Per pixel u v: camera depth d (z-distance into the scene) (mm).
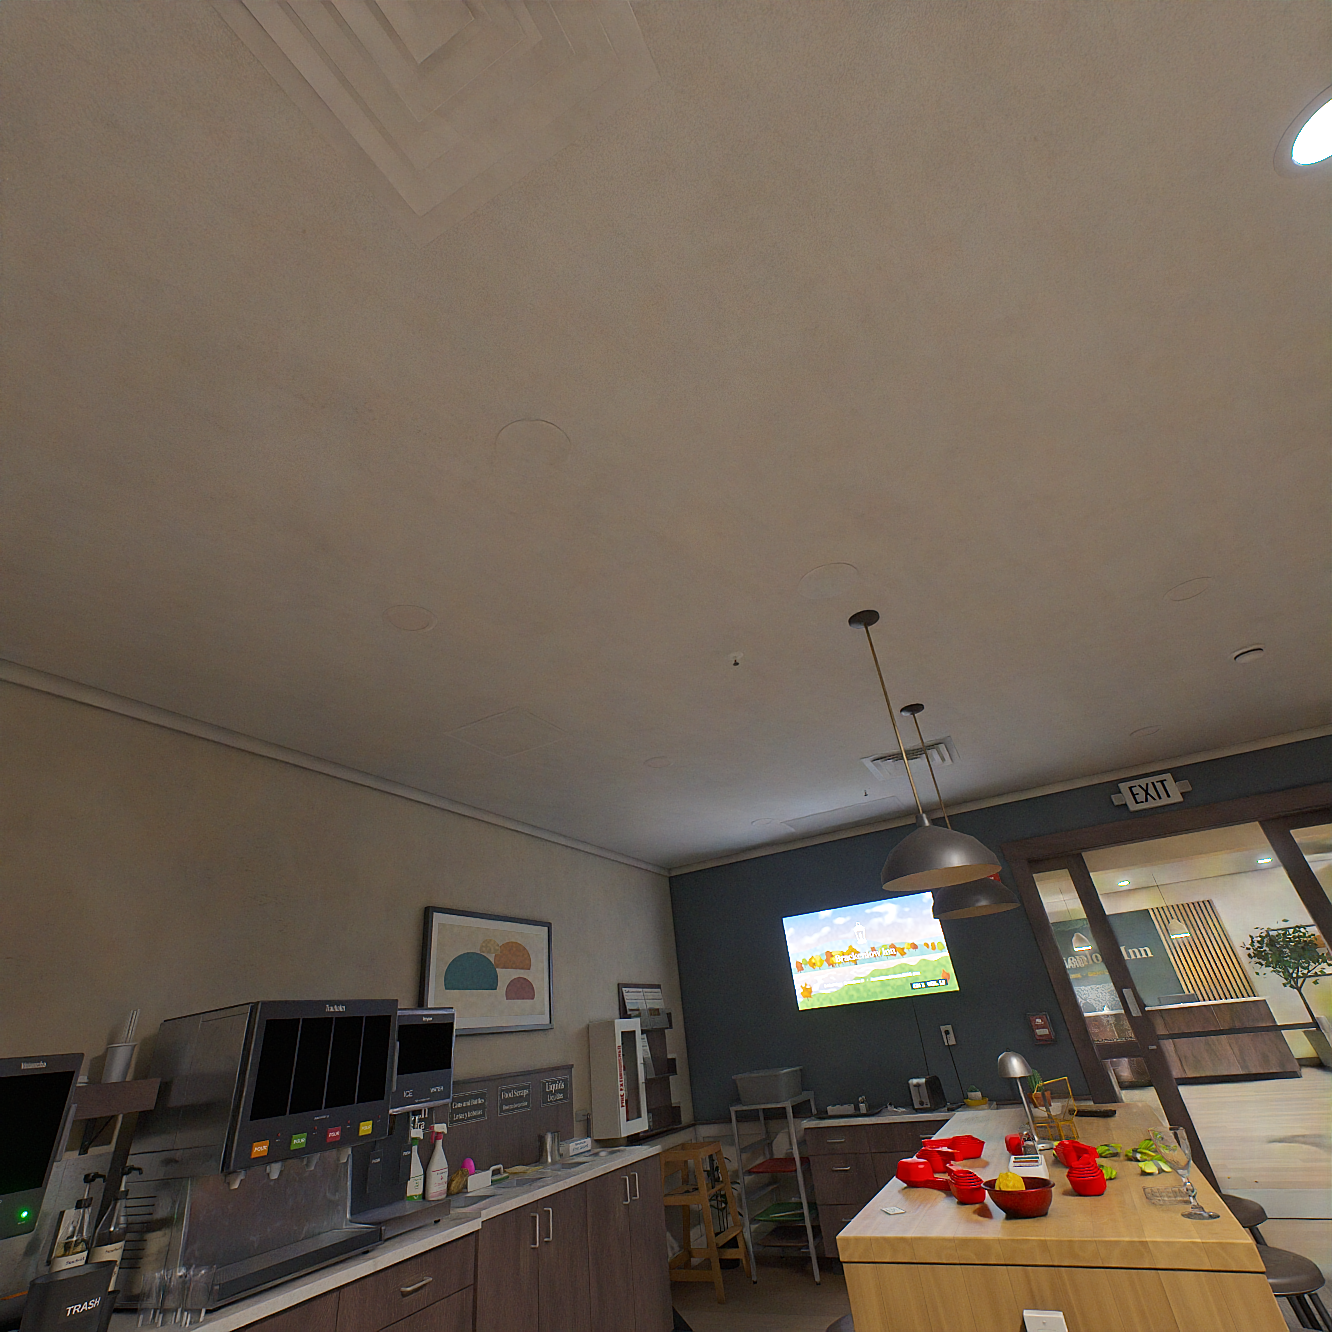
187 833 2774
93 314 1415
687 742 3749
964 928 5116
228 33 1069
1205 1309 1313
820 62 1174
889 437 1934
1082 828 4998
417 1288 2343
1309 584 2934
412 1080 2695
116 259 1330
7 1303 1793
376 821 3611
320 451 1769
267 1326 1935
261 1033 2207
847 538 2316
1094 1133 2473
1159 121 1314
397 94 1146
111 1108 2142
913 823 5564
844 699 3468
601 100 1181
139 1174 2092
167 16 1048
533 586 2365
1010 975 4877
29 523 1886
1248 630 3259
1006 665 3318
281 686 2773
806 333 1618
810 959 5404
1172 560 2655
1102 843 4908
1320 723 4592
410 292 1437
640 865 5935
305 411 1661
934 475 2091
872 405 1827
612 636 2705
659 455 1900
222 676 2661
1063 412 1925
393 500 1944
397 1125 2817
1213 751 4828
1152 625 3112
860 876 5595
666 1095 5201
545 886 4703
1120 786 4974
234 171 1223
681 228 1381
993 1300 1446
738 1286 4379
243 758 3076
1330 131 1363
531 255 1396
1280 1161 5970
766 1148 5107
